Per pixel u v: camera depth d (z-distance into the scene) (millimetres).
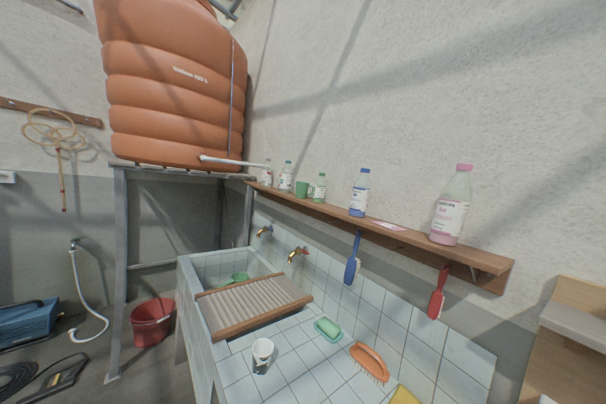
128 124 1330
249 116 1836
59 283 1864
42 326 1742
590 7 514
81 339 1744
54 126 1655
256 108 1728
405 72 783
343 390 742
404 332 780
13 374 1510
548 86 540
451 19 686
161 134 1329
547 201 535
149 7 1212
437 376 708
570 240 514
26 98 1577
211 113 1421
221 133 1501
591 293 488
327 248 1094
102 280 2006
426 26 737
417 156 745
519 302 571
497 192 593
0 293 1726
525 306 564
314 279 1162
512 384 593
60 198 1745
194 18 1276
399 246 773
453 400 680
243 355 809
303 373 775
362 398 729
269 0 1532
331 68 1068
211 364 801
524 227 560
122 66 1275
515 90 576
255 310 1009
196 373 973
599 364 490
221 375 734
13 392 1422
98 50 1695
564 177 519
